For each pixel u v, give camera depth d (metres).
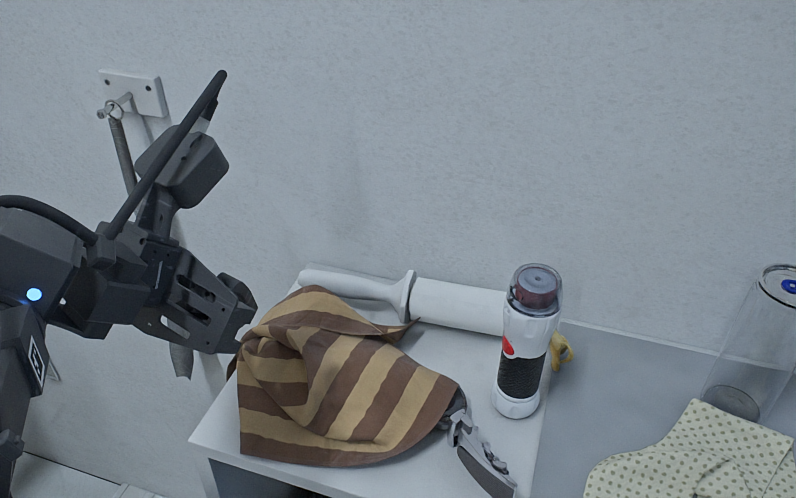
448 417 0.587
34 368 0.248
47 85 0.771
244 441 0.583
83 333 0.387
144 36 0.680
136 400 1.177
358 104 0.643
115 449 1.338
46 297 0.279
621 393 0.628
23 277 0.273
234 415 0.617
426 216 0.700
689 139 0.554
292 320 0.659
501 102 0.591
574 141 0.591
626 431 0.593
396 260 0.754
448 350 0.680
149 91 0.708
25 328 0.251
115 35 0.692
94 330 0.390
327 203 0.736
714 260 0.616
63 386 1.242
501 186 0.645
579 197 0.624
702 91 0.527
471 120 0.612
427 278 0.754
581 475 0.558
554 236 0.660
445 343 0.688
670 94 0.537
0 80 0.793
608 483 0.545
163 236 0.426
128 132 0.773
